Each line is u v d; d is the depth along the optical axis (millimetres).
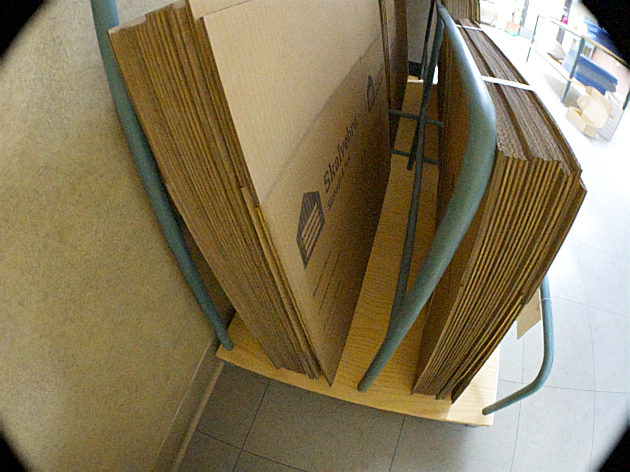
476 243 243
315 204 375
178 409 525
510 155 182
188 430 573
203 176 257
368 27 539
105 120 245
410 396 574
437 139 1154
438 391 534
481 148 179
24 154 167
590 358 654
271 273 341
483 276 278
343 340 625
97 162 254
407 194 940
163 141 244
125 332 353
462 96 384
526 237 223
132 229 334
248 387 657
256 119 226
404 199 925
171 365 484
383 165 849
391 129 969
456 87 462
